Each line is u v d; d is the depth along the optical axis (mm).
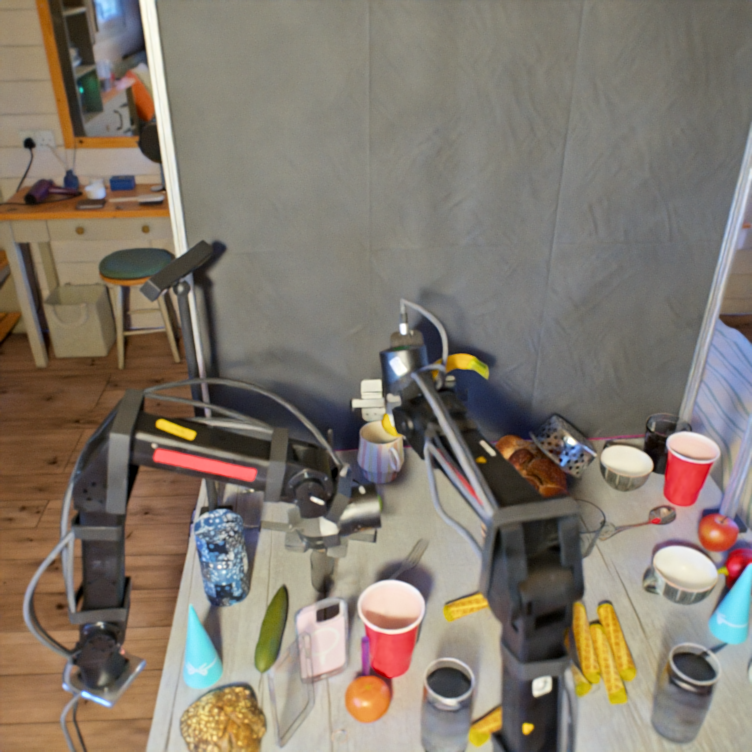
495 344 1456
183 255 1113
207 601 1199
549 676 737
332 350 1433
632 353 1490
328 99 1195
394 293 1385
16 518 2545
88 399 3213
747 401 2141
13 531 2488
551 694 759
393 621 1108
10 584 2281
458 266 1370
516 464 1410
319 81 1181
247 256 1328
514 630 732
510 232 1339
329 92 1190
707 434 2015
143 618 2168
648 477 1412
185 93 1177
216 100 1187
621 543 1316
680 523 1361
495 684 1064
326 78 1179
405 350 935
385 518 1374
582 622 1119
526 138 1254
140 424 857
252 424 933
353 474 1488
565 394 1527
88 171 3387
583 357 1484
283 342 1425
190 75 1164
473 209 1313
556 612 739
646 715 1020
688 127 1263
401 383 927
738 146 1285
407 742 986
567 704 751
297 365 1451
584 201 1317
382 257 1347
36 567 2344
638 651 1113
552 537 739
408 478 1477
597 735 994
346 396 1489
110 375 3393
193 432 883
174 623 1160
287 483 909
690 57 1203
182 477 2745
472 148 1258
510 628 741
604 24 1168
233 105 1194
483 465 775
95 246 3574
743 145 1284
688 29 1180
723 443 1973
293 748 978
